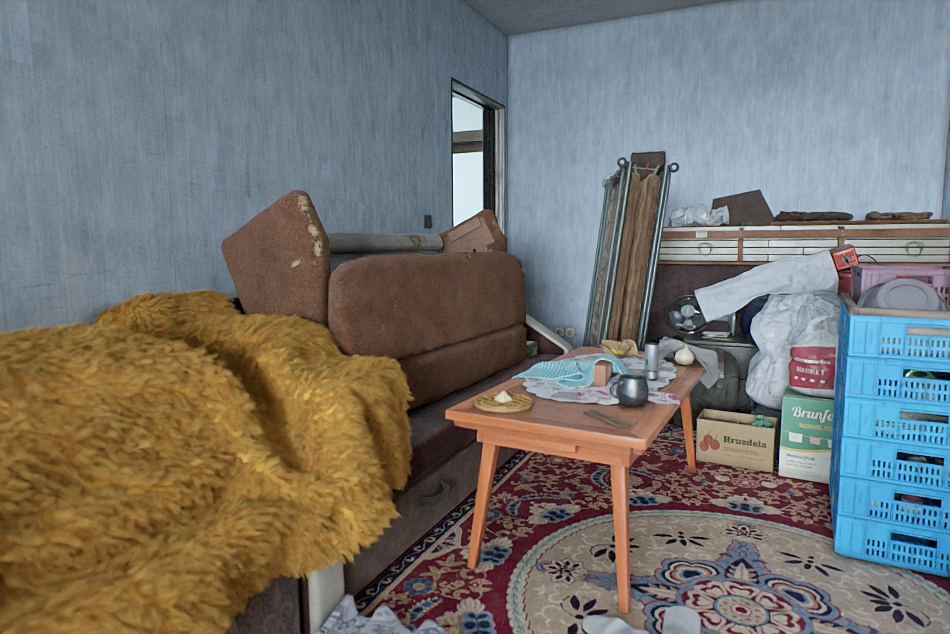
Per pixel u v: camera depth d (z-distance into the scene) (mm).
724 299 3480
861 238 3492
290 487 1374
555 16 4299
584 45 4465
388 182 3263
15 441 1037
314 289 1920
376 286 2004
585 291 4658
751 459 2646
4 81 1587
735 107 4091
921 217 3394
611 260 3164
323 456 1458
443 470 2100
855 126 3819
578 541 2022
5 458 1012
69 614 951
